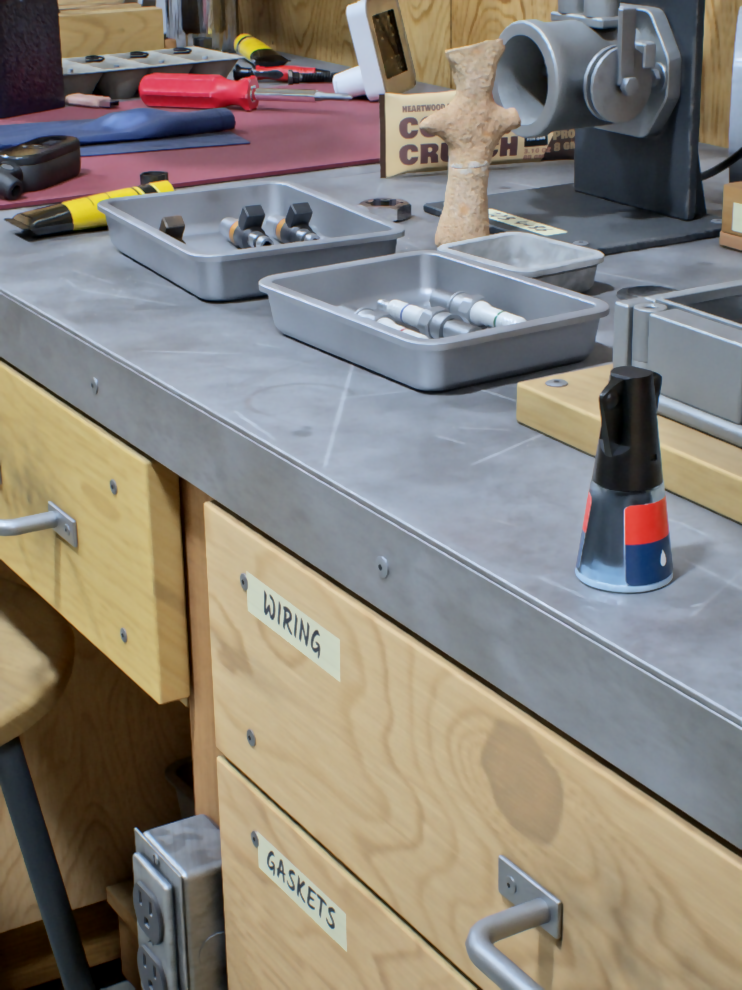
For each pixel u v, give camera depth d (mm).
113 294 1046
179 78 1637
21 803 1294
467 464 771
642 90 1130
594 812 633
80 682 1768
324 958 853
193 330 973
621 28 1104
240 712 881
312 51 1992
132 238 1103
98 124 1528
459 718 701
